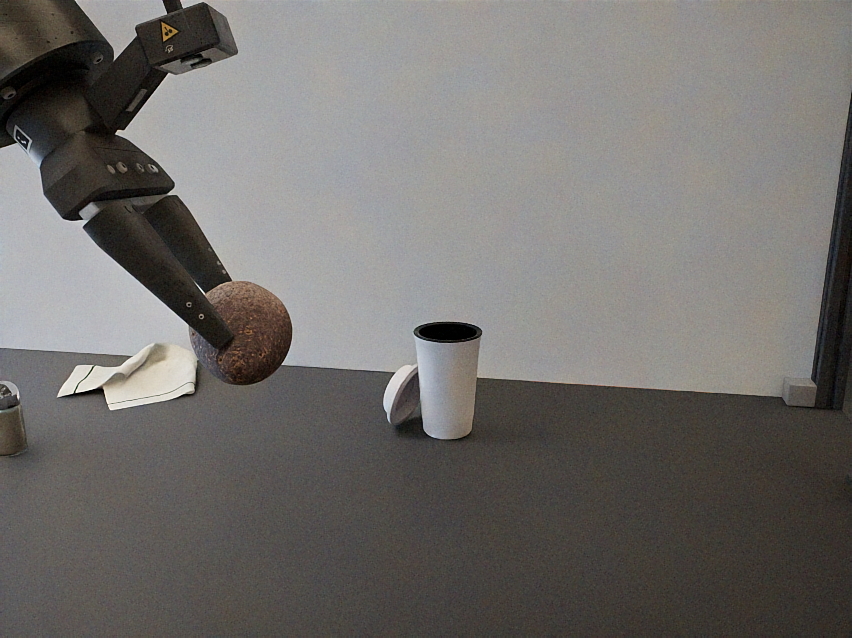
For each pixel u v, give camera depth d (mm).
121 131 1377
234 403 1257
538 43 1207
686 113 1194
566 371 1337
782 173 1190
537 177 1261
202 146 1356
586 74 1206
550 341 1329
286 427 1164
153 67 434
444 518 909
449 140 1272
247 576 801
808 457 1065
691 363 1293
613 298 1289
